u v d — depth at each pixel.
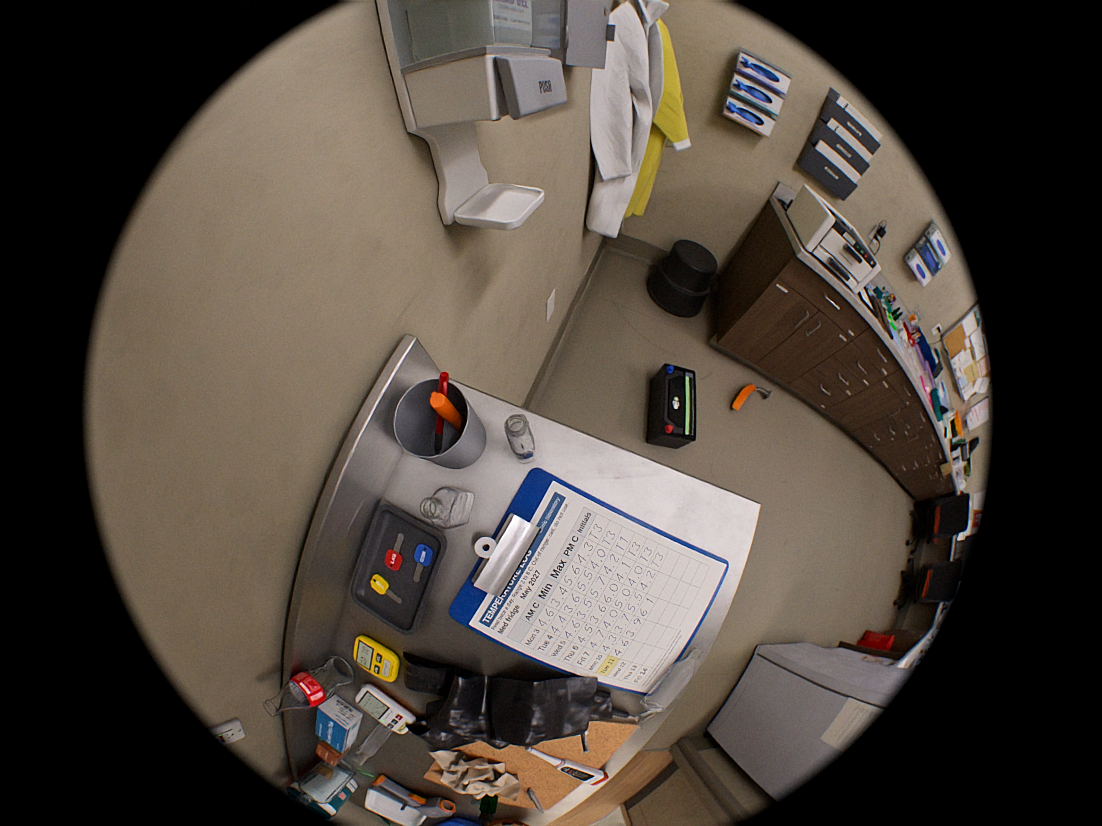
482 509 0.315
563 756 0.178
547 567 0.289
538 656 0.249
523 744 0.142
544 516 0.309
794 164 0.502
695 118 0.612
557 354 1.381
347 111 0.077
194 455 0.081
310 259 0.138
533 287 0.676
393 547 0.293
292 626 0.166
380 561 0.286
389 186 0.166
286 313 0.139
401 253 0.229
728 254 1.249
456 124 0.165
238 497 0.126
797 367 1.063
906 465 0.756
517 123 0.253
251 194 0.062
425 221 0.235
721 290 1.370
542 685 0.206
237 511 0.124
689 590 0.270
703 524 0.301
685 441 1.078
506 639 0.258
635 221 1.384
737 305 1.110
